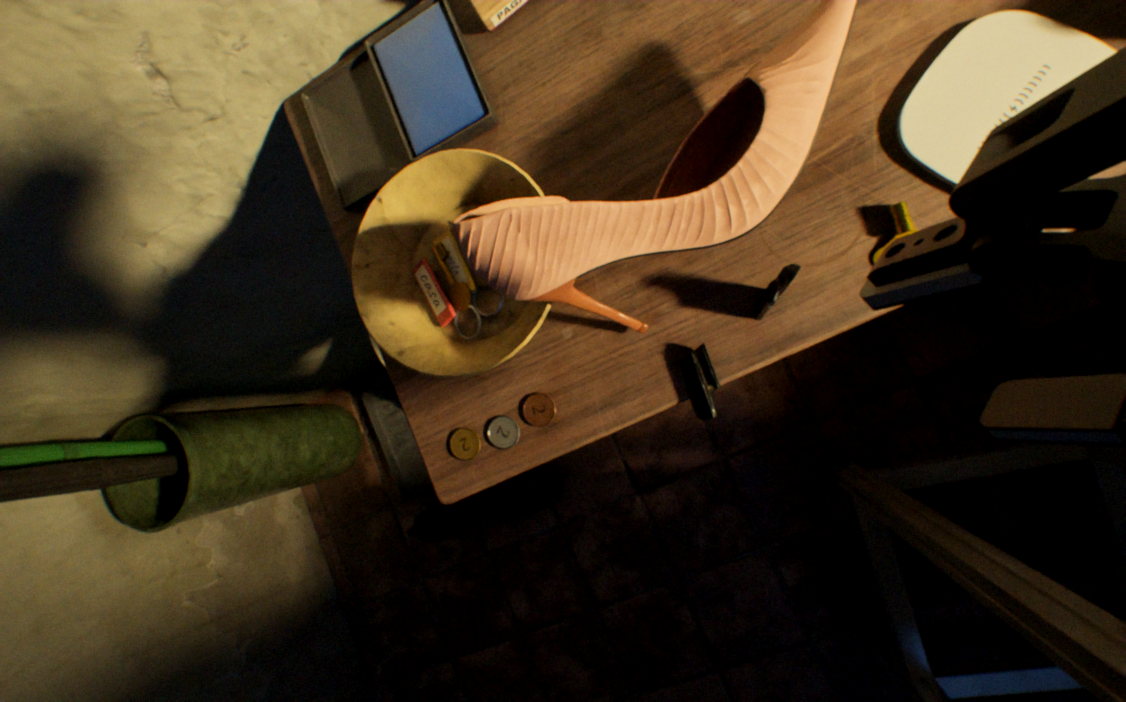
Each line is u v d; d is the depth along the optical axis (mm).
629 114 354
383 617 1297
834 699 1020
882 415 1012
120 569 929
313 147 425
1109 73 102
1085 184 125
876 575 901
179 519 885
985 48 294
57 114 367
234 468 958
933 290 151
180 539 1043
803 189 323
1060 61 284
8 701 737
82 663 826
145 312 652
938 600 981
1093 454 801
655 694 1113
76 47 331
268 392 1160
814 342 320
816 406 1045
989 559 507
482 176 354
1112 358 918
